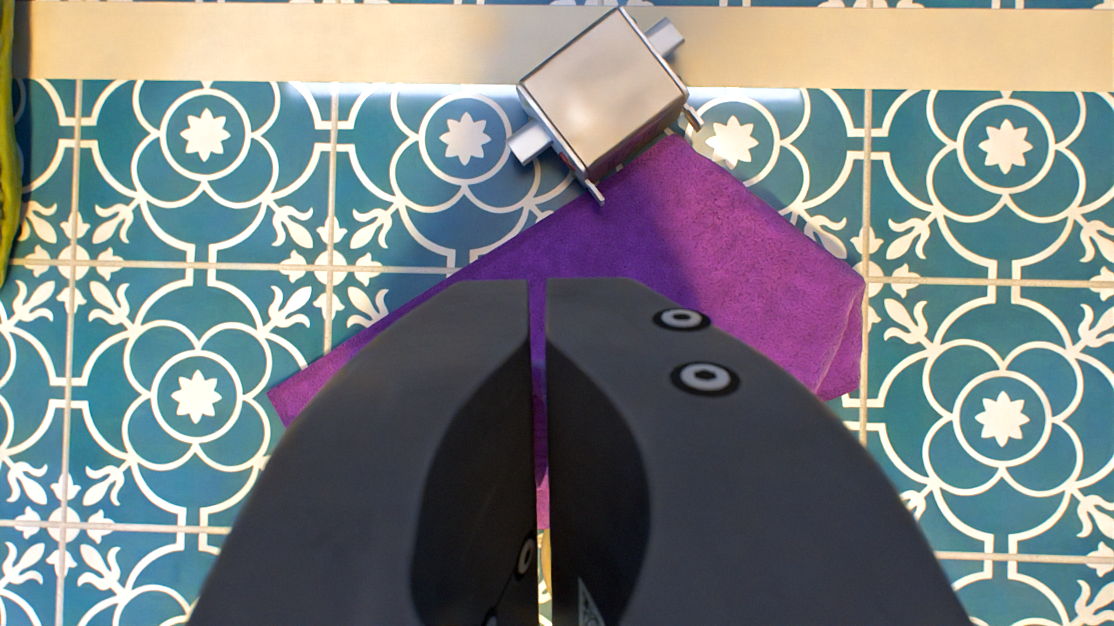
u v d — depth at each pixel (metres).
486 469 0.091
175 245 0.301
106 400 0.301
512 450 0.099
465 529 0.086
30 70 0.304
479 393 0.083
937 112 0.291
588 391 0.086
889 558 0.060
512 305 0.106
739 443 0.072
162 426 0.300
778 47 0.294
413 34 0.299
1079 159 0.289
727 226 0.283
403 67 0.299
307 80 0.300
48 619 0.300
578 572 0.109
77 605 0.300
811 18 0.294
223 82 0.302
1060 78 0.290
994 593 0.287
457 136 0.298
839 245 0.292
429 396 0.080
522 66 0.297
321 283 0.299
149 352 0.301
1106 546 0.286
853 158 0.292
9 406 0.302
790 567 0.059
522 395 0.098
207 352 0.300
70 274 0.302
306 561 0.060
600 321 0.100
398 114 0.299
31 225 0.303
